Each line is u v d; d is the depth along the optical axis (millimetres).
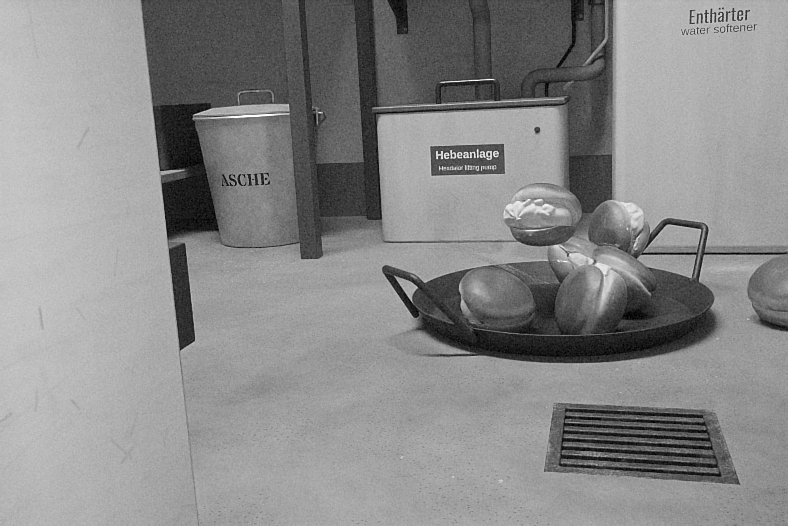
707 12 1339
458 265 1449
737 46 1339
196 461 715
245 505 633
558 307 990
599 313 936
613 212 1199
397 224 1688
